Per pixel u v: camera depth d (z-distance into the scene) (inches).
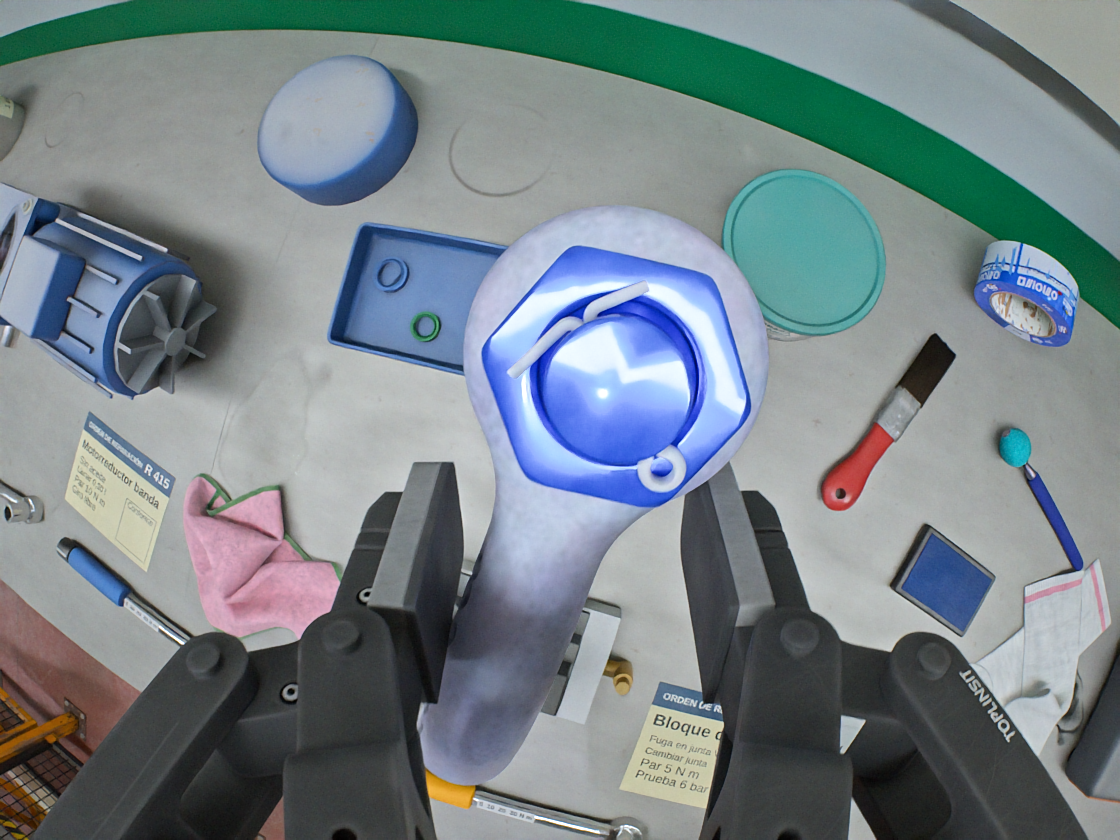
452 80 19.11
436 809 21.15
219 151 20.63
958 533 17.70
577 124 18.63
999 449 17.23
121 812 2.21
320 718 2.74
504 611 3.99
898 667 2.76
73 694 67.40
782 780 2.17
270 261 20.56
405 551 3.73
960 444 17.49
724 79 16.18
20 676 69.60
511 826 20.77
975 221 16.58
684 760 19.62
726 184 18.09
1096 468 16.45
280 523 20.54
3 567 24.20
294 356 20.64
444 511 4.23
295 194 20.25
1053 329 14.49
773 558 3.75
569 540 4.03
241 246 20.71
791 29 12.17
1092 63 5.83
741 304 3.57
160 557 22.18
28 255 14.62
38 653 68.15
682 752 19.61
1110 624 16.59
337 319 19.35
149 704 2.74
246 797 3.13
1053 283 13.15
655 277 3.00
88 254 16.25
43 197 22.40
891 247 17.37
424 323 19.72
